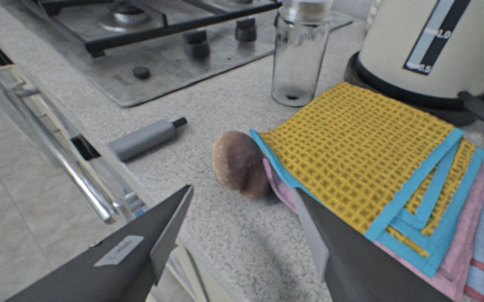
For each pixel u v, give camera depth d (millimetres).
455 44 234
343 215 176
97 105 266
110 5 397
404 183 184
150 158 219
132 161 215
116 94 272
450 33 230
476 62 242
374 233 168
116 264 74
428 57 247
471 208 191
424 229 166
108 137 234
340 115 239
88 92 281
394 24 258
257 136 194
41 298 62
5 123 1580
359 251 89
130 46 356
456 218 177
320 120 234
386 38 269
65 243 1091
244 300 155
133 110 265
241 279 155
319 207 125
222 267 159
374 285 72
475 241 181
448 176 199
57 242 1092
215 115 269
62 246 1081
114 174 488
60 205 1215
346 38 463
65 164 445
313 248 106
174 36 394
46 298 62
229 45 386
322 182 186
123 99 267
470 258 168
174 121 240
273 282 156
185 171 212
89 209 1211
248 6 525
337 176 186
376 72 289
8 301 62
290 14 223
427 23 235
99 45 316
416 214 170
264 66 359
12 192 1247
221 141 173
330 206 180
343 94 265
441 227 168
